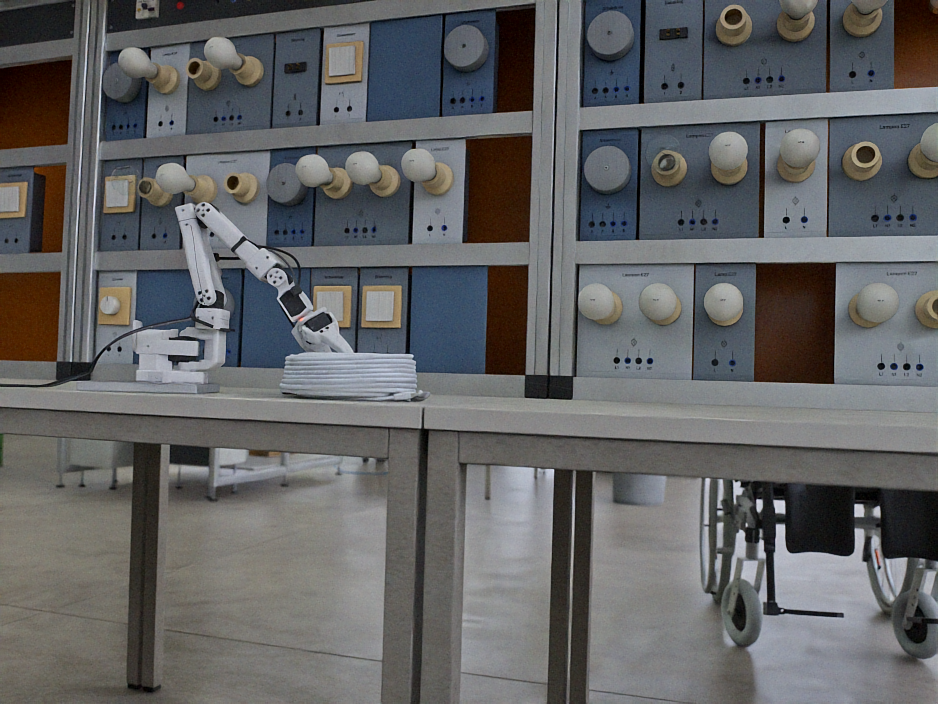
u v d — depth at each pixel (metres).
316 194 1.698
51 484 5.651
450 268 1.606
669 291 1.360
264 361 1.719
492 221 1.845
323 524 4.502
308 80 1.713
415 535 0.937
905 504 2.247
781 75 1.439
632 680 2.261
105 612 2.728
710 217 1.467
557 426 0.888
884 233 1.382
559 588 1.768
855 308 1.374
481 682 2.215
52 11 1.907
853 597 3.227
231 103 1.765
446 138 1.619
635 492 5.564
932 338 1.356
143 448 2.089
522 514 5.054
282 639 2.521
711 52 1.476
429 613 0.927
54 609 2.737
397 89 1.652
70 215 1.864
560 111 1.535
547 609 2.953
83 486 5.600
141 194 1.763
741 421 0.833
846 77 1.408
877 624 2.856
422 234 1.626
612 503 5.629
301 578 3.290
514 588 3.240
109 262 1.834
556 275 1.527
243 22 1.755
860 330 1.389
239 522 4.475
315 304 1.681
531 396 1.532
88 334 1.834
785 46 1.439
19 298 2.231
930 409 1.346
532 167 1.547
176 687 2.102
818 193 1.416
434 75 1.630
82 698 2.004
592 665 2.375
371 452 0.954
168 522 4.399
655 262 1.485
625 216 1.511
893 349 1.373
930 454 0.785
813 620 2.892
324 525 4.473
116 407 1.056
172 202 1.800
